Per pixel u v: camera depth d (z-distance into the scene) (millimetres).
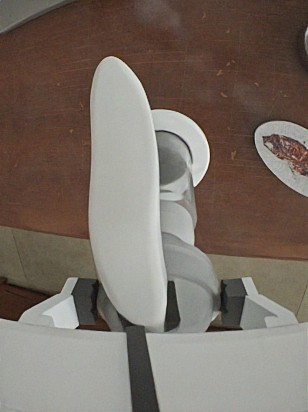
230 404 60
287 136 303
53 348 81
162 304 106
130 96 144
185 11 282
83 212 443
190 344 83
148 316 109
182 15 286
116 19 308
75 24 323
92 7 307
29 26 339
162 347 83
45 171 433
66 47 341
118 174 125
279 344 78
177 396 65
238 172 349
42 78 370
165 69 322
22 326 91
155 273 103
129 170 124
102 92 148
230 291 124
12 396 61
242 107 315
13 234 1811
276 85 290
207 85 316
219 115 327
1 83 392
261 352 76
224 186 362
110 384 69
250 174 345
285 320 99
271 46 272
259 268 1384
